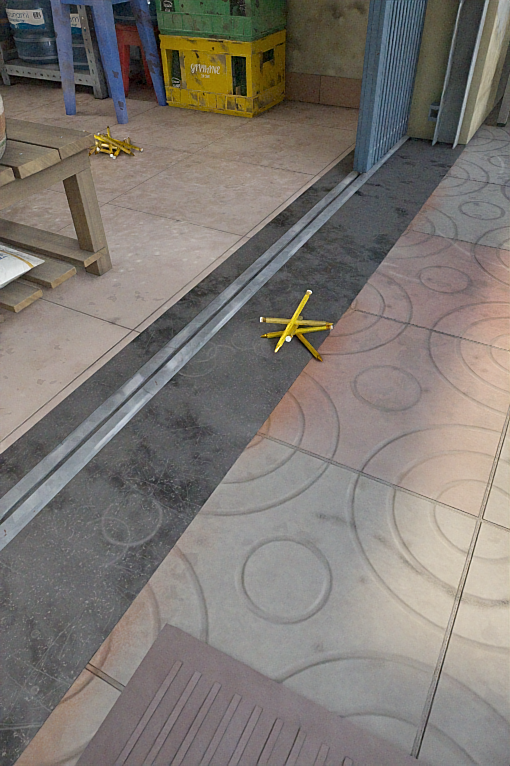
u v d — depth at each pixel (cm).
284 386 94.6
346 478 79.5
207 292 117.7
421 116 185.4
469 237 134.6
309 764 52.9
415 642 61.9
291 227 140.2
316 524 73.8
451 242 132.8
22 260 109.5
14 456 83.7
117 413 89.8
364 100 151.5
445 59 172.1
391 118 170.0
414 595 66.1
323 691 58.3
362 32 201.0
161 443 85.2
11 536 73.0
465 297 114.6
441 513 74.7
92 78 230.3
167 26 204.6
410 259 127.0
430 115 179.4
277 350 101.6
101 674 59.9
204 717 56.0
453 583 67.1
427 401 91.3
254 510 75.6
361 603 65.4
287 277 121.8
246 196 155.4
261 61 203.6
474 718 56.1
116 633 63.3
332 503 76.3
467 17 162.6
